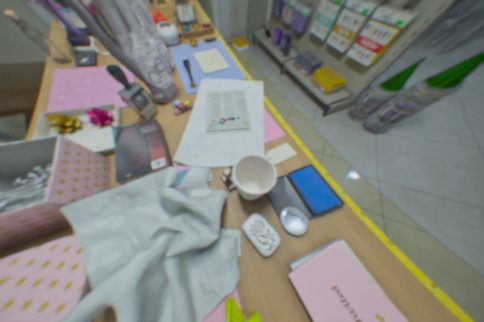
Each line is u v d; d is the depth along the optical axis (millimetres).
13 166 318
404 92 1261
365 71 1429
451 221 1131
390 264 267
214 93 511
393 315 225
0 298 240
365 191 1227
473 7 1022
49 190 240
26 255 260
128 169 322
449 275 995
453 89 1144
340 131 1550
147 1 1940
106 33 342
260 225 263
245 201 319
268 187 247
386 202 1185
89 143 407
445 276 992
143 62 387
